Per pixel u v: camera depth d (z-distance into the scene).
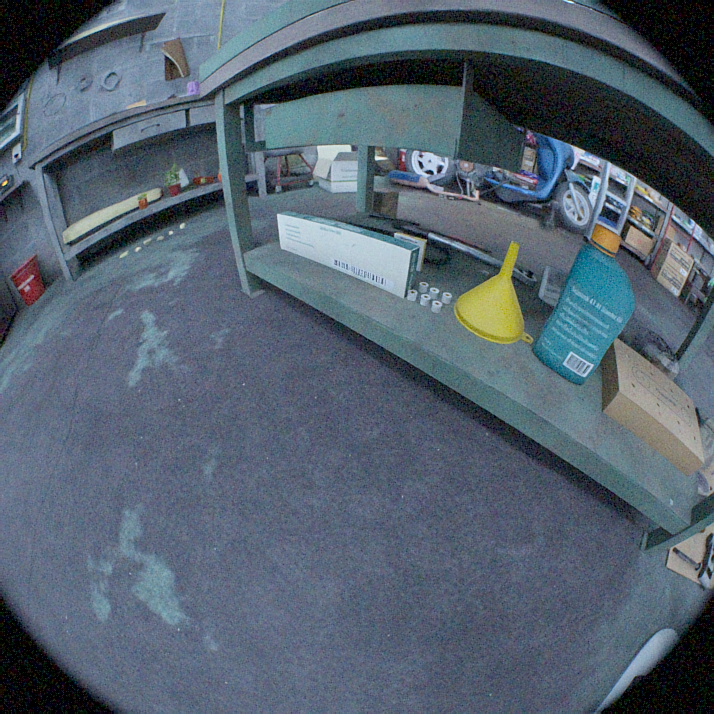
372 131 0.289
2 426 0.247
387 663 0.160
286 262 0.521
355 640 0.185
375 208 0.876
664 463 0.188
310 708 0.101
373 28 0.124
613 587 0.157
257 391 0.438
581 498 0.288
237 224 0.509
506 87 0.227
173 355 0.491
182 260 0.844
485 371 0.321
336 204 1.340
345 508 0.310
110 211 0.902
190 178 1.493
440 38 0.106
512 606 0.195
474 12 0.060
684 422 0.184
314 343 0.526
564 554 0.231
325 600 0.222
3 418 0.265
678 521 0.118
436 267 0.524
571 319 0.271
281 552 0.262
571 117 0.227
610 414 0.259
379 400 0.434
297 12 0.114
